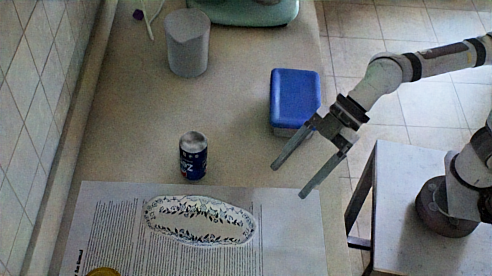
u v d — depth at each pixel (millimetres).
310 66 1403
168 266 1007
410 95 2664
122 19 1469
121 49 1390
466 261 1275
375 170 1443
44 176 974
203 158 1076
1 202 784
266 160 1189
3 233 796
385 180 1413
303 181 1160
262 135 1236
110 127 1217
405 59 836
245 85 1338
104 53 1371
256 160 1187
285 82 1266
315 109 1212
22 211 871
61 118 1063
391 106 2604
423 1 3202
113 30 1436
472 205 1159
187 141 1059
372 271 1265
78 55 1169
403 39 2950
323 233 1079
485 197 1167
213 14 1463
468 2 3231
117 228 1051
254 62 1396
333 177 1173
